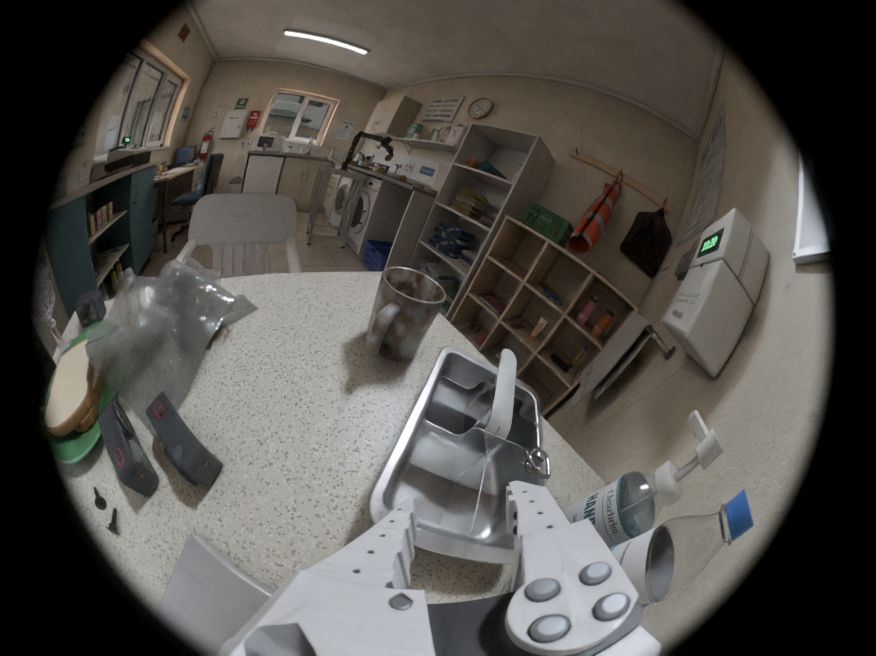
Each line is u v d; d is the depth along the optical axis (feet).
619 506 0.271
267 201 1.930
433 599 0.233
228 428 0.386
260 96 4.190
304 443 0.493
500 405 0.586
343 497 0.423
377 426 0.648
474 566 0.345
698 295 0.507
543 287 4.555
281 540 0.243
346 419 0.620
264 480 0.347
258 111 4.771
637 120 1.966
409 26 2.169
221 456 0.314
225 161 5.465
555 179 4.177
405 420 0.710
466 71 4.555
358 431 0.606
